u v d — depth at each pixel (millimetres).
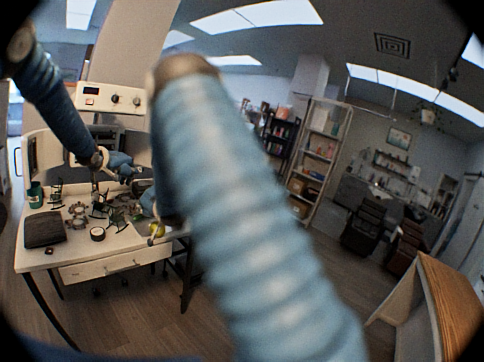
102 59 878
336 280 1965
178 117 169
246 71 5773
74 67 4024
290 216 151
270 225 136
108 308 967
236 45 3625
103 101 538
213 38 3425
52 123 261
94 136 822
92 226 663
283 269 128
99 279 1148
